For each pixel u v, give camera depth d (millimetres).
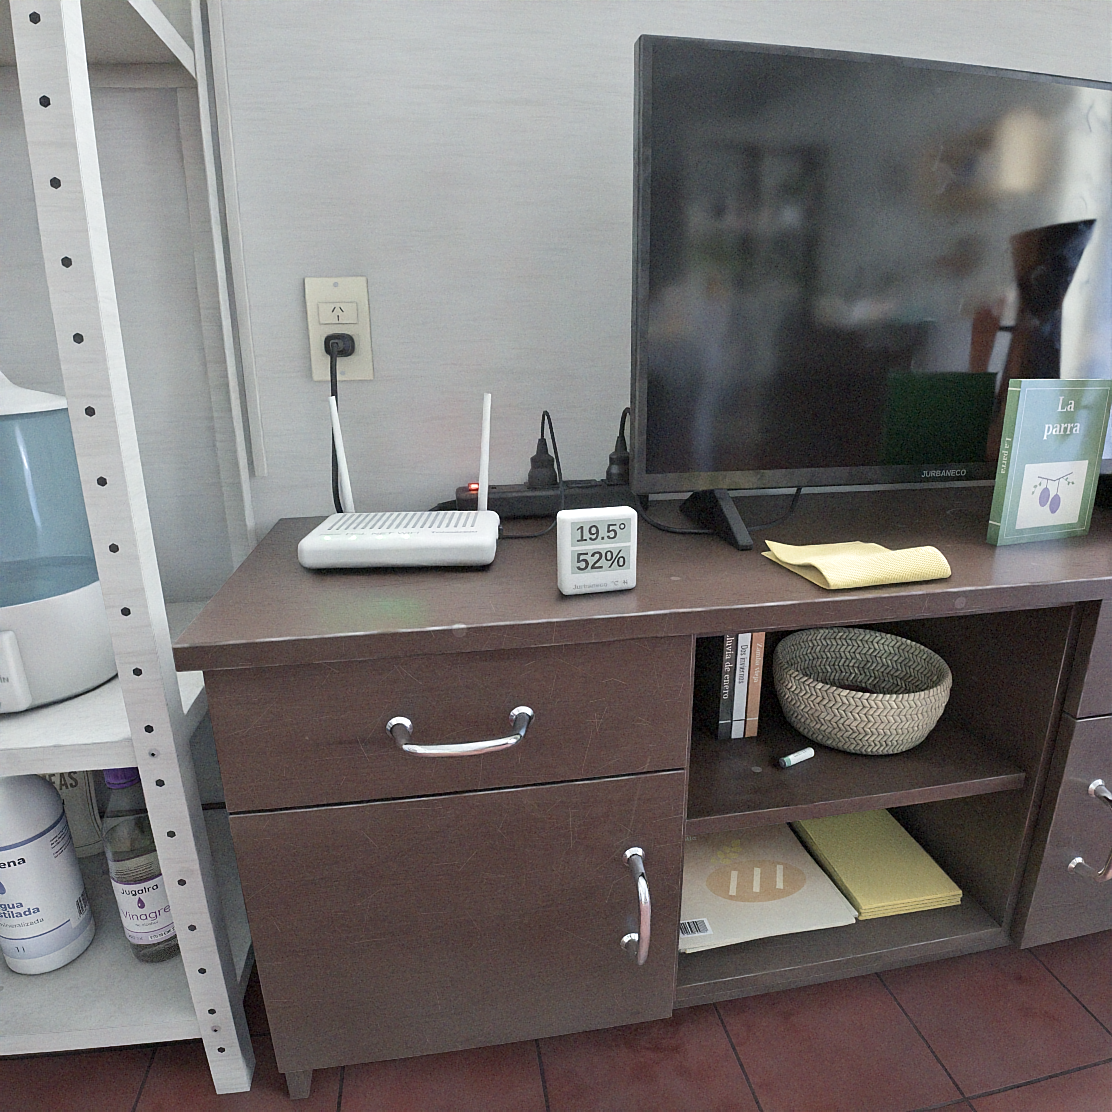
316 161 791
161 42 673
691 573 644
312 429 871
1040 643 706
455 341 870
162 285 800
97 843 872
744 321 722
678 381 728
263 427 860
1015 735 744
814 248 713
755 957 746
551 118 818
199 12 715
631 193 855
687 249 693
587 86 814
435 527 686
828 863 860
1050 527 734
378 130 793
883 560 607
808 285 722
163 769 576
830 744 780
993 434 803
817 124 680
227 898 805
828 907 785
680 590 600
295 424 866
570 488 855
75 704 625
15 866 656
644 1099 675
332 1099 676
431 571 659
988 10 859
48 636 607
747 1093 678
